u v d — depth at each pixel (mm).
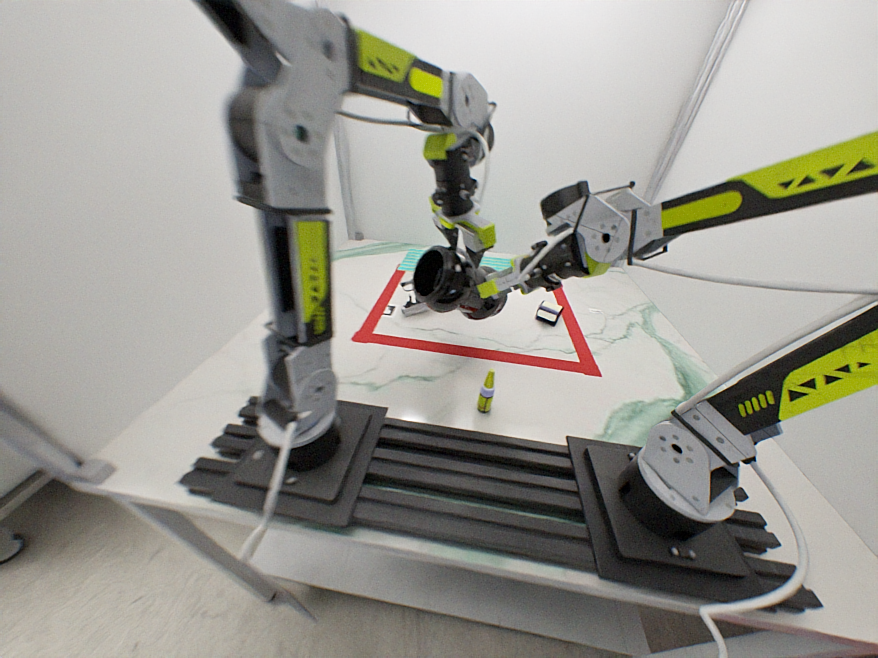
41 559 1011
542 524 370
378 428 464
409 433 466
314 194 255
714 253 726
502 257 1189
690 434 293
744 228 654
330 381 360
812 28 565
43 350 383
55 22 356
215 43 560
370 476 420
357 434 437
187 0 500
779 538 407
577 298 941
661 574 330
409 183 1115
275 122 205
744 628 960
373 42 239
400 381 610
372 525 381
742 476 479
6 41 323
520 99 918
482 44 856
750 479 475
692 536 334
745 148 678
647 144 938
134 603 935
